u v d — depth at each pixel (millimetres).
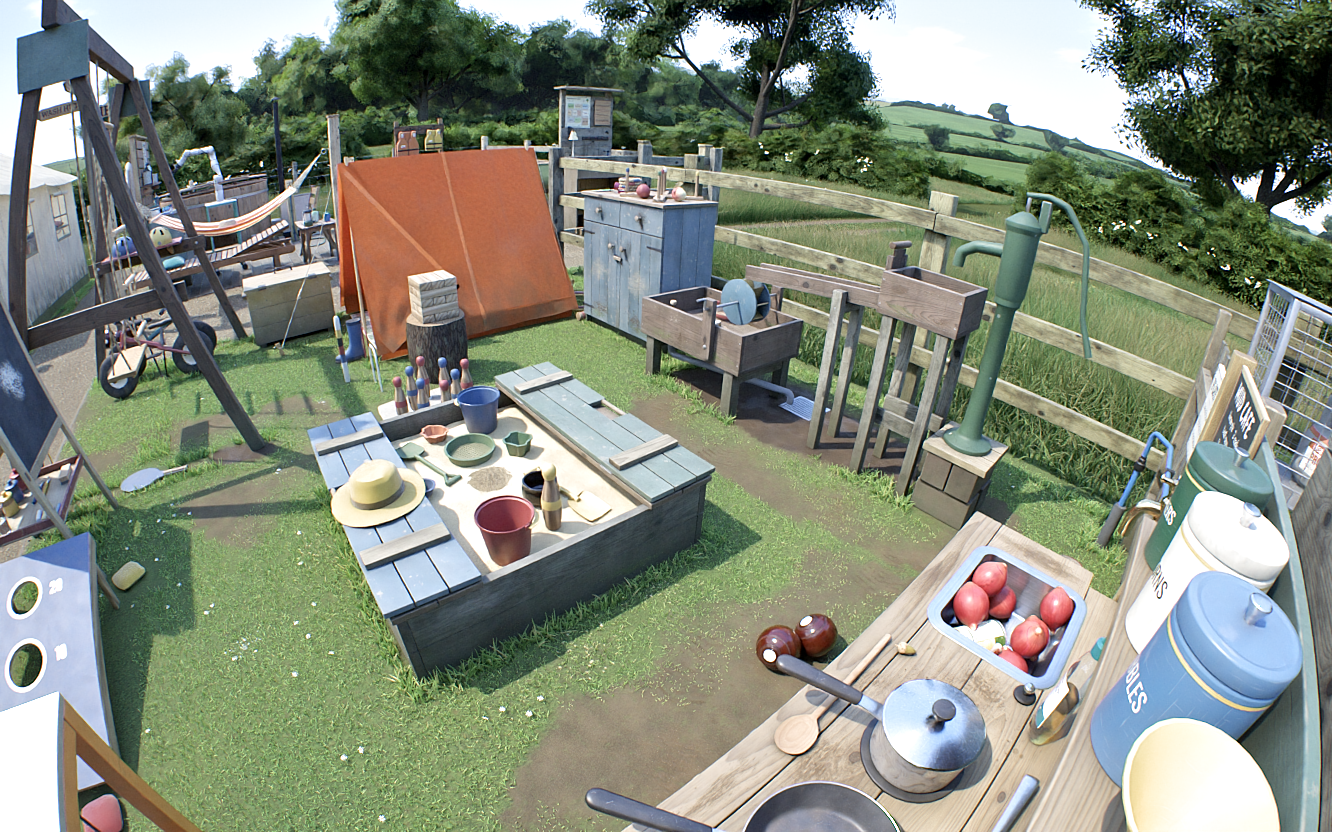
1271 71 5711
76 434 2173
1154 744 181
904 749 589
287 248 5109
